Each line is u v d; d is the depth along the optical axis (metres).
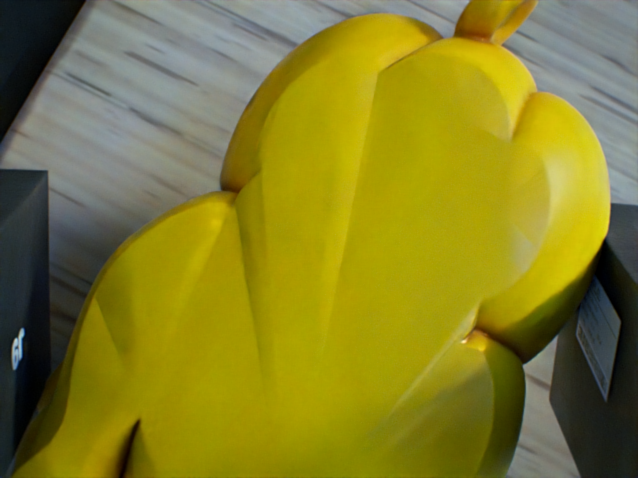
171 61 0.164
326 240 0.116
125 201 0.159
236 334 0.116
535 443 0.156
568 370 0.133
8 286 0.116
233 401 0.115
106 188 0.160
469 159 0.114
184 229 0.118
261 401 0.115
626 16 0.171
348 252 0.115
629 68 0.169
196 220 0.118
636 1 0.172
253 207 0.117
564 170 0.114
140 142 0.161
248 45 0.166
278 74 0.122
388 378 0.113
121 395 0.117
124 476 0.120
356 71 0.117
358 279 0.115
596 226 0.118
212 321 0.117
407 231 0.115
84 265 0.157
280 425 0.114
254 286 0.116
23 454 0.128
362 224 0.115
